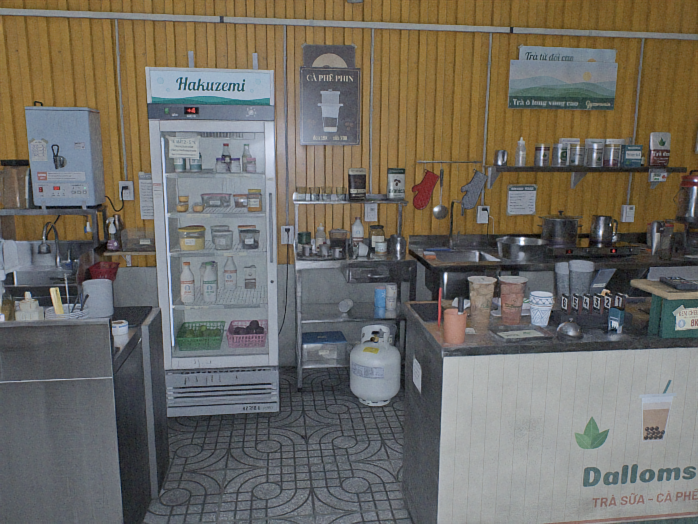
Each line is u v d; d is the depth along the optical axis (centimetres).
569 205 413.9
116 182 371.1
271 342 322.3
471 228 407.5
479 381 181.2
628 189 416.3
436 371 186.3
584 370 185.3
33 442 183.4
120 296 384.6
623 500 196.3
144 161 373.0
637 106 405.3
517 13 384.4
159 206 301.1
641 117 408.8
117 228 363.7
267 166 304.5
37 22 350.4
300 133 379.9
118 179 370.9
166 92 292.4
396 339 408.4
